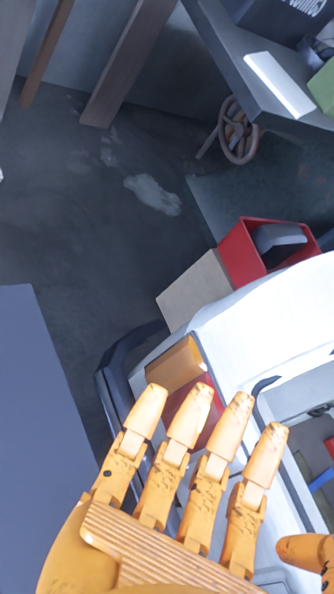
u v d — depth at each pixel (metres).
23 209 1.828
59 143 2.136
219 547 0.966
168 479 0.218
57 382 0.716
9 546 0.574
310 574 0.817
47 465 0.646
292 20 1.479
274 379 0.890
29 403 0.676
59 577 0.133
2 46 1.670
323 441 1.446
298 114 1.295
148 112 2.690
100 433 1.536
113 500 0.203
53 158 2.065
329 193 1.991
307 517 0.842
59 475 0.649
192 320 1.025
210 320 0.948
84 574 0.131
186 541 0.199
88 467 0.677
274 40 1.523
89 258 1.889
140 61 2.147
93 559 0.138
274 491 0.861
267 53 1.403
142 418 0.227
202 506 0.214
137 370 1.138
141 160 2.420
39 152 2.035
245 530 0.213
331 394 1.273
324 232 2.192
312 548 0.186
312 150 1.550
